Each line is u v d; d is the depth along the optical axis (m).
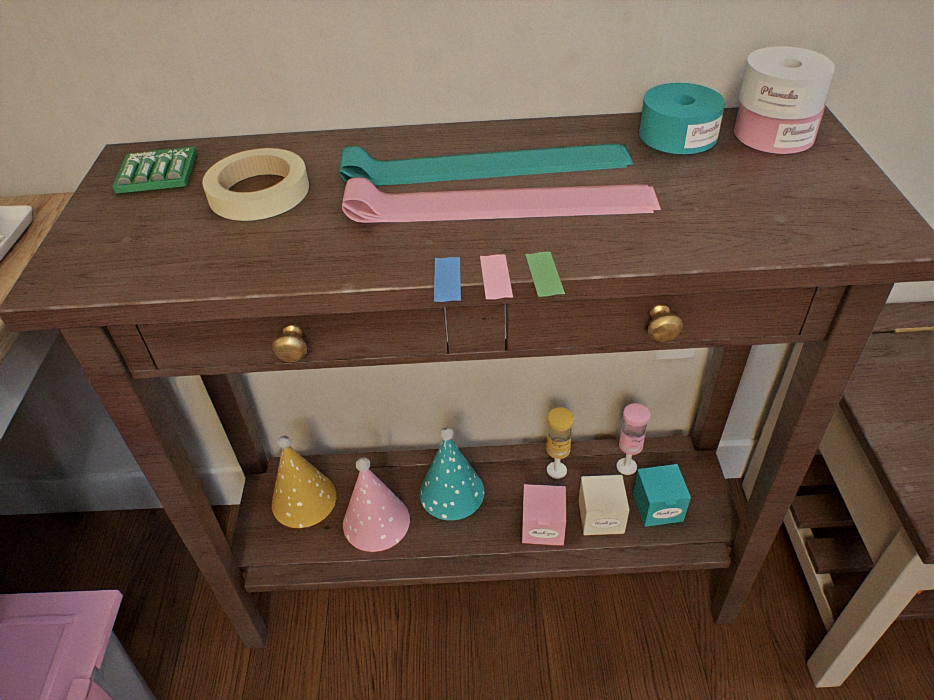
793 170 0.780
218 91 0.877
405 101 0.894
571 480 1.223
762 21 0.838
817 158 0.795
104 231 0.756
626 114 0.888
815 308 0.743
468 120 0.914
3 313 0.671
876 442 0.930
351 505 1.130
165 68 0.855
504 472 1.242
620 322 0.745
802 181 0.763
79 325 0.685
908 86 0.897
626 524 1.157
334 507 1.206
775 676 1.167
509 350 0.772
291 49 0.845
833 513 1.208
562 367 1.230
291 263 0.700
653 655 1.202
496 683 1.182
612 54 0.861
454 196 0.769
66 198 0.886
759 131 0.800
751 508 1.025
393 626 1.260
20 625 0.967
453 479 1.145
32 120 0.894
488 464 1.256
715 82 0.888
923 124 0.934
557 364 1.224
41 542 1.413
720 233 0.703
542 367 1.228
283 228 0.744
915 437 0.933
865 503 0.982
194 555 1.024
